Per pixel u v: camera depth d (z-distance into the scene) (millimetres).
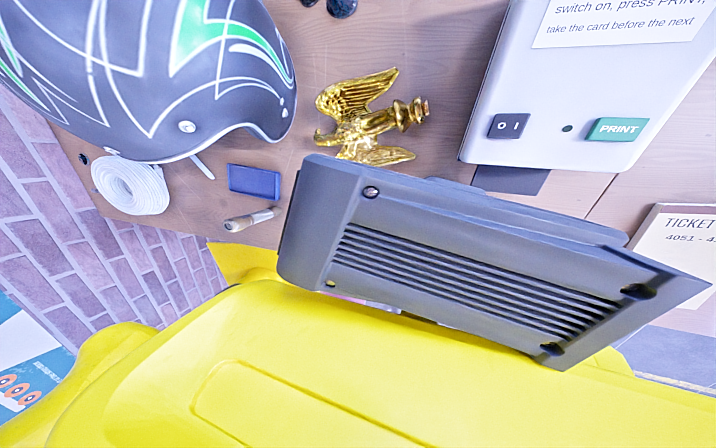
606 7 158
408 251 60
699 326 354
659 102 173
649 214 301
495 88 197
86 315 749
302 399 59
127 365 61
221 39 205
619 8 157
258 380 64
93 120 209
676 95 169
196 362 66
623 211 309
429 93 308
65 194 631
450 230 54
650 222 298
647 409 53
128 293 846
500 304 59
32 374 668
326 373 63
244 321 80
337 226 60
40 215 602
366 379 61
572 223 58
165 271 950
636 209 304
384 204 55
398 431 51
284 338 74
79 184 649
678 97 169
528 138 207
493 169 298
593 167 204
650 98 173
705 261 299
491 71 198
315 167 55
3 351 605
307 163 57
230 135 430
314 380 61
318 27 308
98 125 214
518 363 64
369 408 55
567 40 171
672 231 294
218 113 241
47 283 647
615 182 296
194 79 207
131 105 202
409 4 271
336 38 308
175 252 968
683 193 282
